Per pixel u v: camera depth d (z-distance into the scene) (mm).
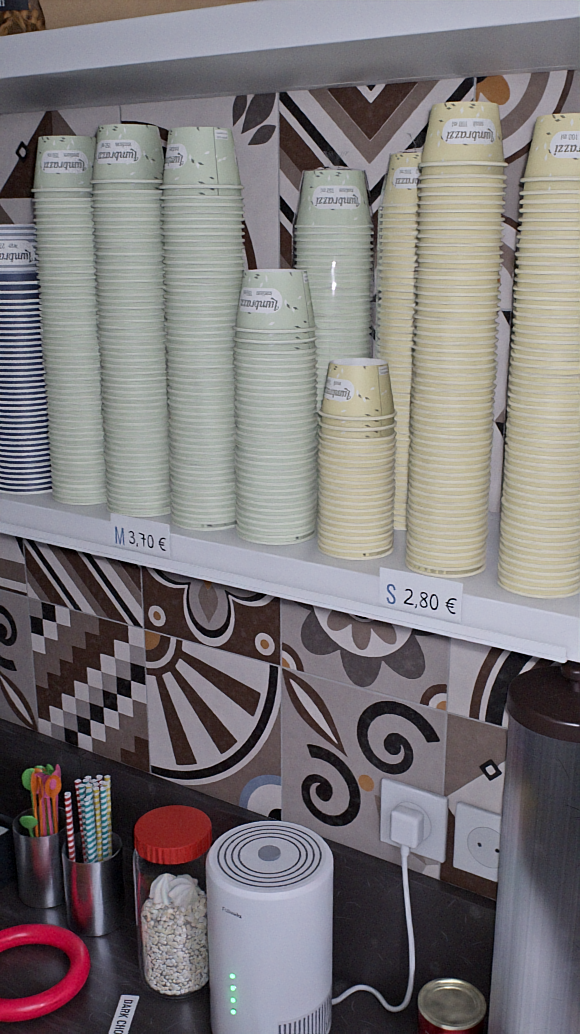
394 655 1148
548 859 916
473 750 1121
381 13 732
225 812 1329
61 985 1236
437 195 768
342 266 948
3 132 1281
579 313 740
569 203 719
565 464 771
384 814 1201
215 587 1270
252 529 935
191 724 1351
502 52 803
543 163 721
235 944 1105
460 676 1108
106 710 1438
